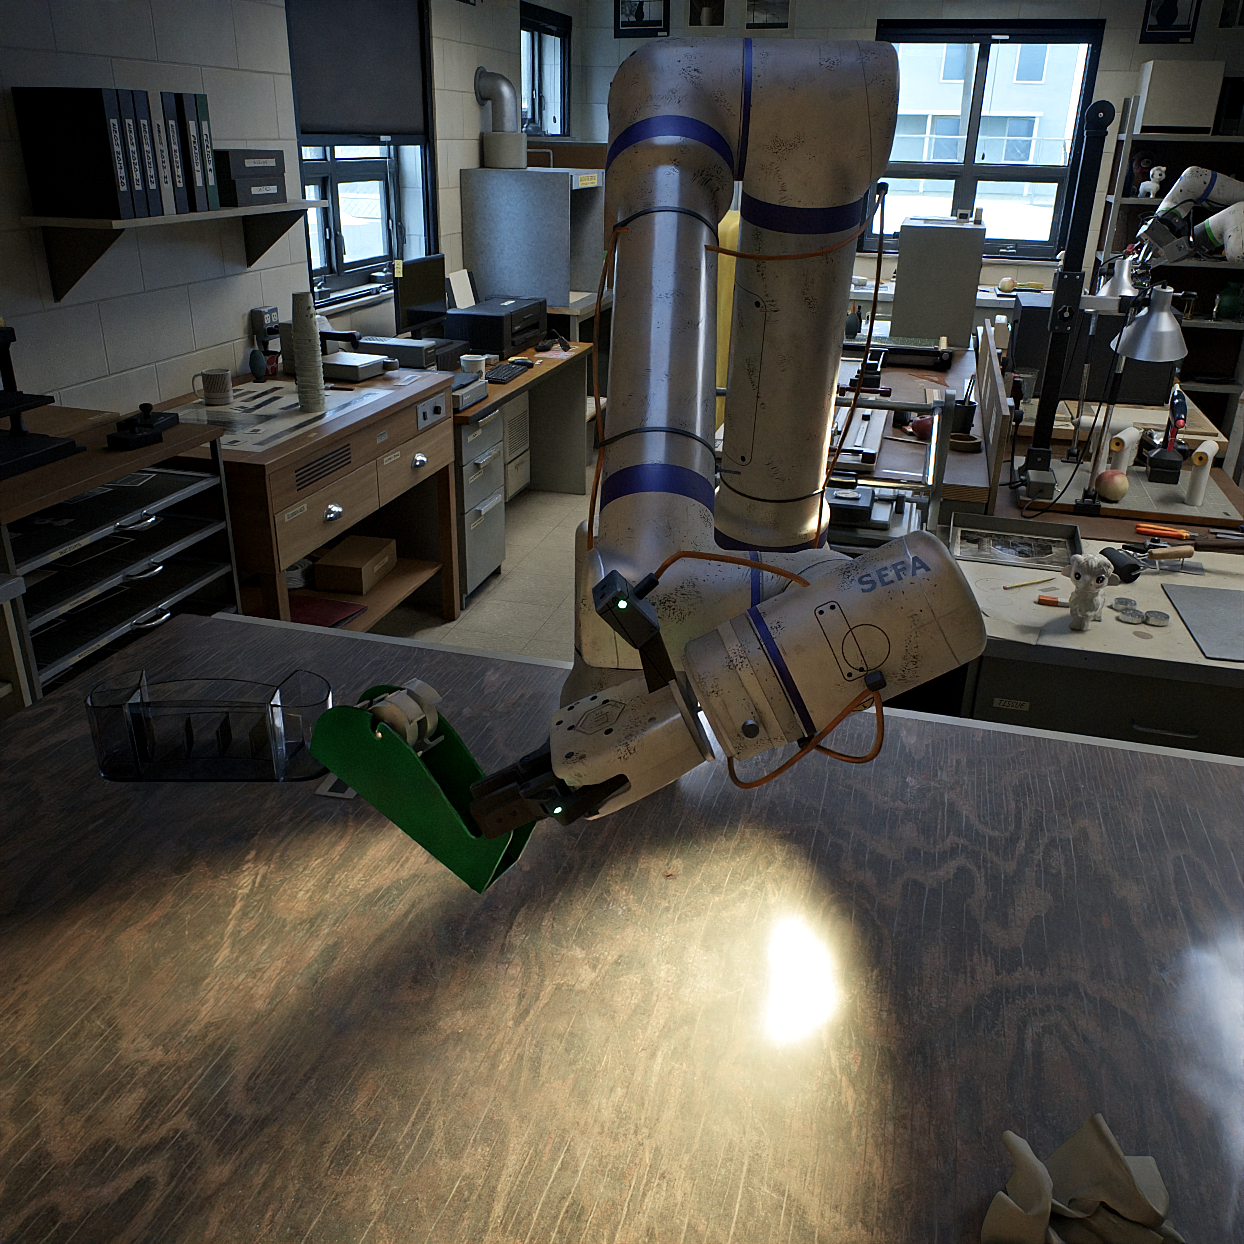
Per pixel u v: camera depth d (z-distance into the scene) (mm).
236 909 1190
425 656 1769
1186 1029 1058
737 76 1084
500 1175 894
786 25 6334
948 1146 929
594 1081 985
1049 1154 924
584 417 5446
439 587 4226
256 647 1786
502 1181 889
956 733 1576
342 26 4152
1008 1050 1028
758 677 751
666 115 1061
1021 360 3725
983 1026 1056
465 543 4125
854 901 1224
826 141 1103
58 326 2932
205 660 1739
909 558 753
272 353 3782
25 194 2772
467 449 4026
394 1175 892
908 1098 974
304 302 3167
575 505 5451
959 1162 915
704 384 970
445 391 3789
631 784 765
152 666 1716
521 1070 994
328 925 1169
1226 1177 907
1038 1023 1061
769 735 766
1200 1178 905
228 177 3206
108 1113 942
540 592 4415
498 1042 1024
